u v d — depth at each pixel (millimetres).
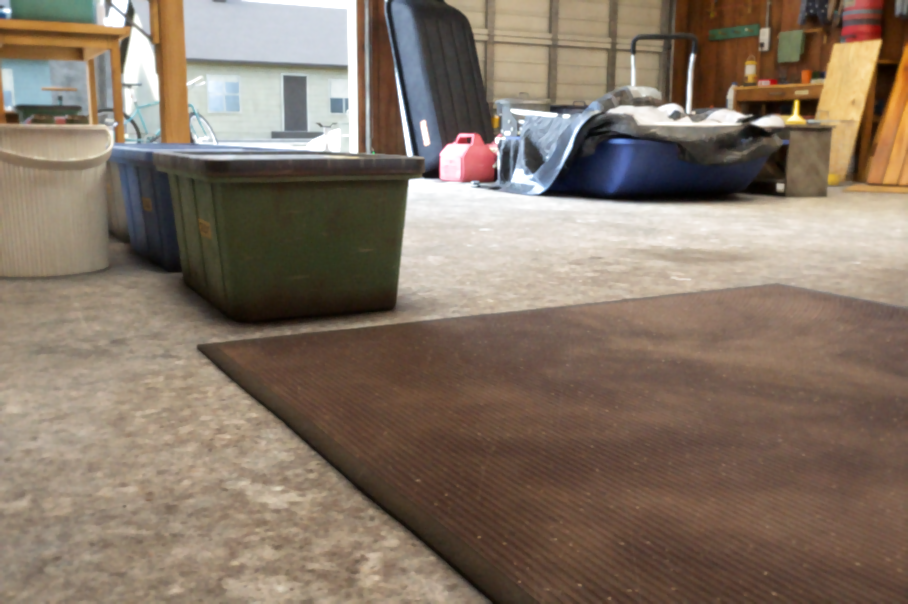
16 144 1947
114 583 657
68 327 1504
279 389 1133
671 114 4672
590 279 2036
